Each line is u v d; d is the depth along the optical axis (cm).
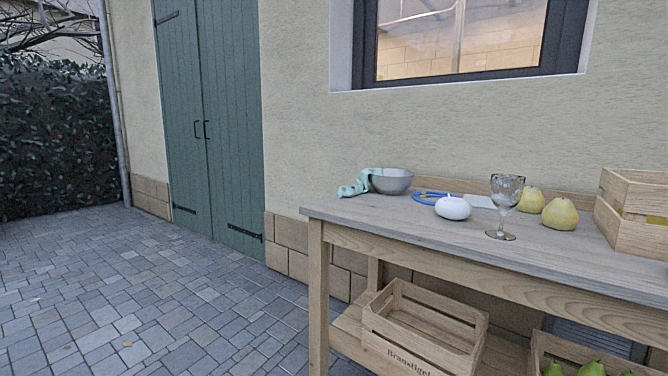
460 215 83.1
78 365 126.9
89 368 125.7
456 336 115.7
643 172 80.4
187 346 138.4
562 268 57.4
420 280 139.9
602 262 60.2
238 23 197.4
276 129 188.7
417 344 95.6
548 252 64.7
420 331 118.3
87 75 350.9
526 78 104.2
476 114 115.8
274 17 174.9
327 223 98.4
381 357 106.6
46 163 320.8
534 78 102.8
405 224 82.1
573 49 112.6
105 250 241.3
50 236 269.7
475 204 102.0
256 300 174.9
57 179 335.2
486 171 116.7
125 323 153.8
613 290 52.4
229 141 224.8
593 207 95.4
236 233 238.3
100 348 136.6
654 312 52.7
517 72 127.6
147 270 209.1
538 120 103.9
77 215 332.0
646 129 88.0
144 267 213.7
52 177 330.6
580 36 110.9
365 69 172.8
